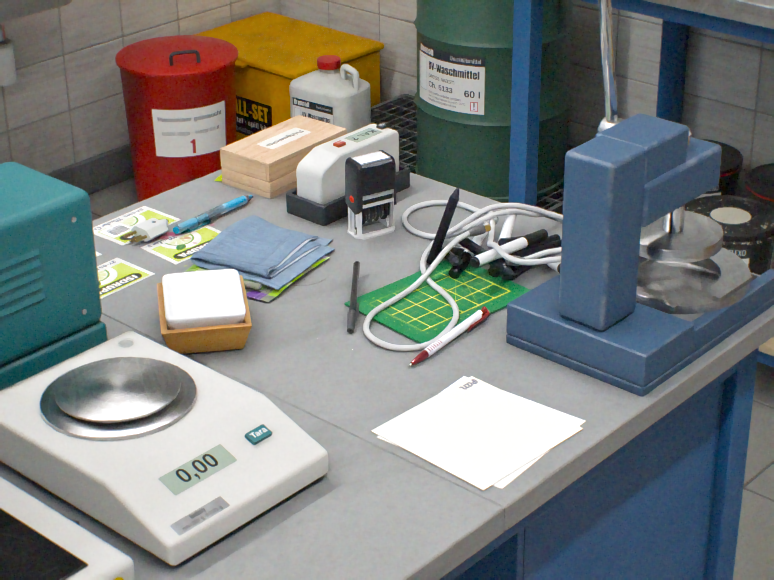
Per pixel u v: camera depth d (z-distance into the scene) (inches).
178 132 156.20
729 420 72.06
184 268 74.01
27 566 50.63
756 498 116.50
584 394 63.24
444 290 70.77
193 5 172.34
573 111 158.62
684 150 64.30
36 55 158.28
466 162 145.08
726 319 66.65
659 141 62.64
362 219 76.56
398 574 52.80
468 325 67.89
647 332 63.78
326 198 78.24
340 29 177.24
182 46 158.08
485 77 140.83
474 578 63.76
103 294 71.60
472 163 144.94
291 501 56.71
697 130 149.21
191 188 82.60
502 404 62.50
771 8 108.14
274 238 75.30
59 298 63.12
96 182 169.19
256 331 68.33
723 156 138.68
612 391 63.43
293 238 75.36
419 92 147.25
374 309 69.16
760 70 142.33
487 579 63.23
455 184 146.64
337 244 76.21
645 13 117.58
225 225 78.34
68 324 63.90
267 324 68.90
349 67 151.59
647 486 68.50
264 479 55.68
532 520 60.31
